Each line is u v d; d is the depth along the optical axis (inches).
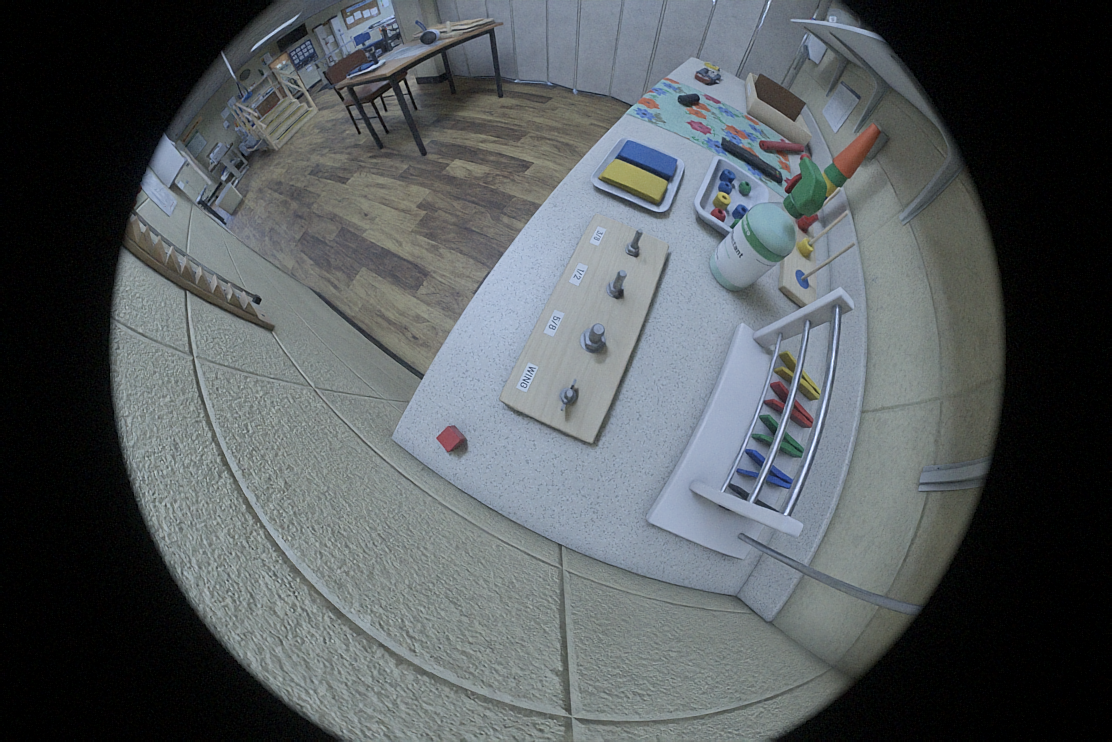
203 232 9.58
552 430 13.58
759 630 6.13
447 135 60.49
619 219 16.75
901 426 6.05
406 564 5.43
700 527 11.43
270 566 2.04
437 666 2.53
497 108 63.97
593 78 60.33
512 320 14.96
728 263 13.94
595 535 12.22
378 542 5.55
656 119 20.35
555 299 14.35
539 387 13.24
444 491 11.55
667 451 13.31
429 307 47.17
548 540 12.08
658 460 13.20
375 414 14.98
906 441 5.30
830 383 6.78
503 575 7.42
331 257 50.52
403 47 36.26
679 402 13.95
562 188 17.38
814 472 11.30
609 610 7.35
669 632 6.32
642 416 13.77
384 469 9.84
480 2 36.50
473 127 61.16
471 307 15.13
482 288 15.42
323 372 14.41
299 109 70.22
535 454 13.28
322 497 5.47
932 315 4.77
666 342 14.75
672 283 15.65
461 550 7.71
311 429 8.12
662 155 17.52
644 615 7.45
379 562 4.81
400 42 117.10
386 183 55.98
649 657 4.65
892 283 8.84
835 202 16.28
